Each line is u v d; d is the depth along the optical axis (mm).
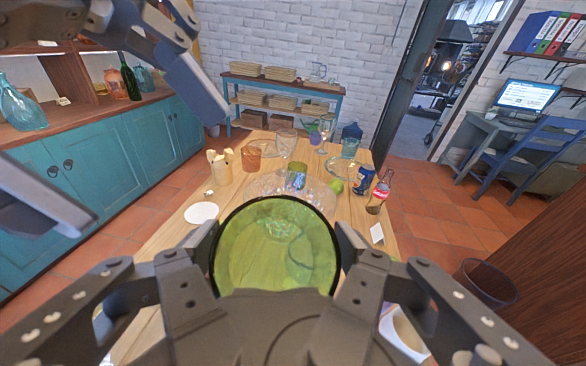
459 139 2634
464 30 7192
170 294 58
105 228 1423
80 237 1231
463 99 2409
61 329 53
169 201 1703
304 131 2840
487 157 2146
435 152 2818
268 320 58
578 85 1997
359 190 775
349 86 2541
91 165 1214
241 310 61
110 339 70
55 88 1292
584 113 2224
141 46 108
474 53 11829
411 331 416
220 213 640
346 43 2296
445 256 1553
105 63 1553
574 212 927
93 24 96
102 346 66
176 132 1876
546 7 1871
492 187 2501
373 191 676
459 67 7688
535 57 1962
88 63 1445
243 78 2332
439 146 2761
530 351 52
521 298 1069
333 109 2736
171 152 1865
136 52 106
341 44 2308
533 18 1857
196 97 120
